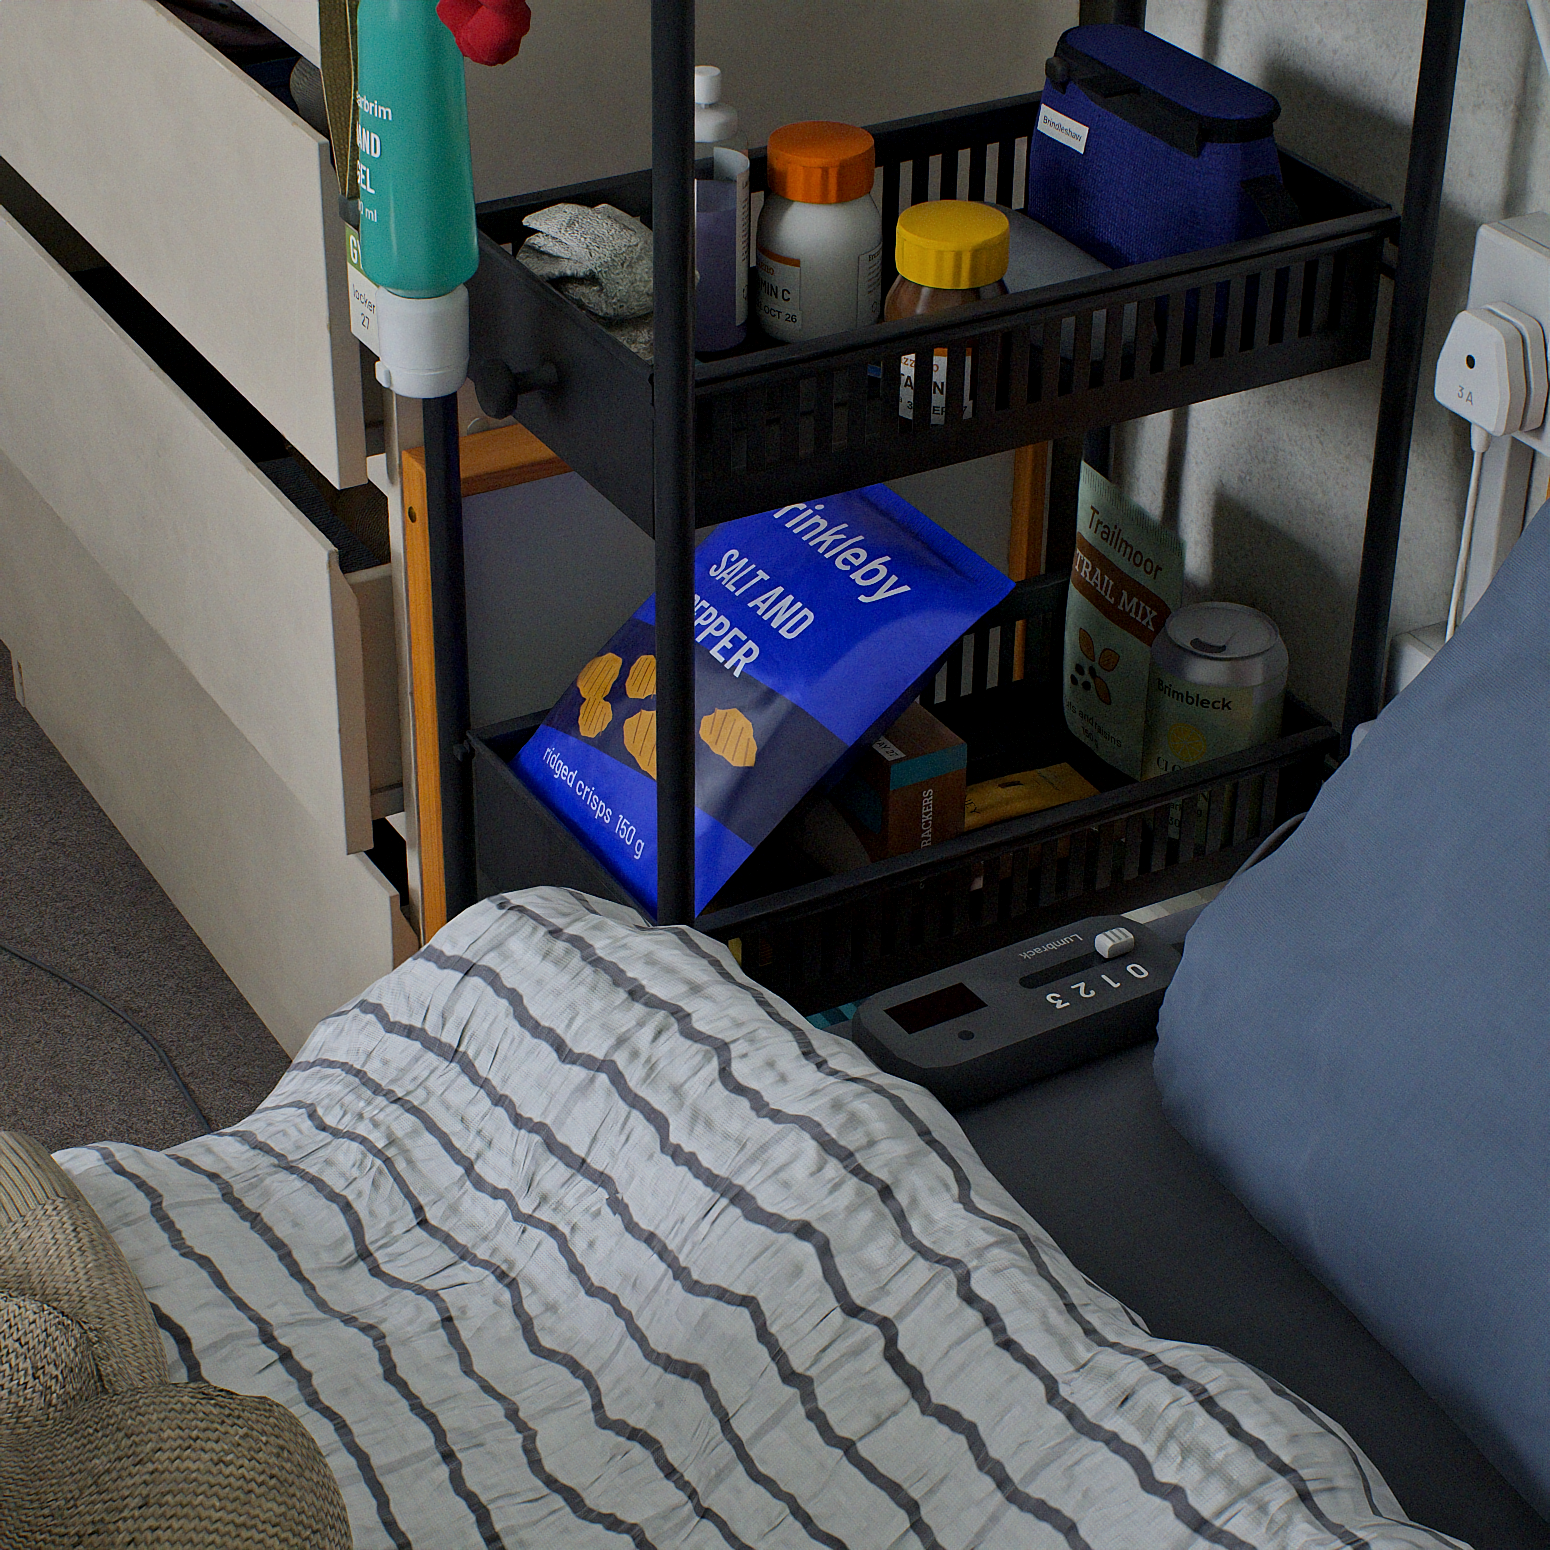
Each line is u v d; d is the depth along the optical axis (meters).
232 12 1.936
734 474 1.435
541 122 1.597
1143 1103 1.220
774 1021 1.103
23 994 2.115
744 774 1.511
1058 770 1.730
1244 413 1.731
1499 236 1.475
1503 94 1.500
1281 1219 1.083
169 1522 0.878
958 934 1.590
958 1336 0.992
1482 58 1.506
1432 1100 1.003
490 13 1.254
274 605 1.739
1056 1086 1.229
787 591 1.542
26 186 2.199
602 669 1.593
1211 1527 0.923
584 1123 1.094
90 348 1.906
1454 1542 0.931
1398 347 1.520
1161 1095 1.224
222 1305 1.063
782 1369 0.999
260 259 1.649
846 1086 1.067
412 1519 0.999
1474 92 1.516
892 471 1.438
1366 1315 1.060
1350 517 1.676
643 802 1.532
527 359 1.457
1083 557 1.736
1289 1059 1.067
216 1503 0.881
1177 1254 1.147
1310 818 1.132
